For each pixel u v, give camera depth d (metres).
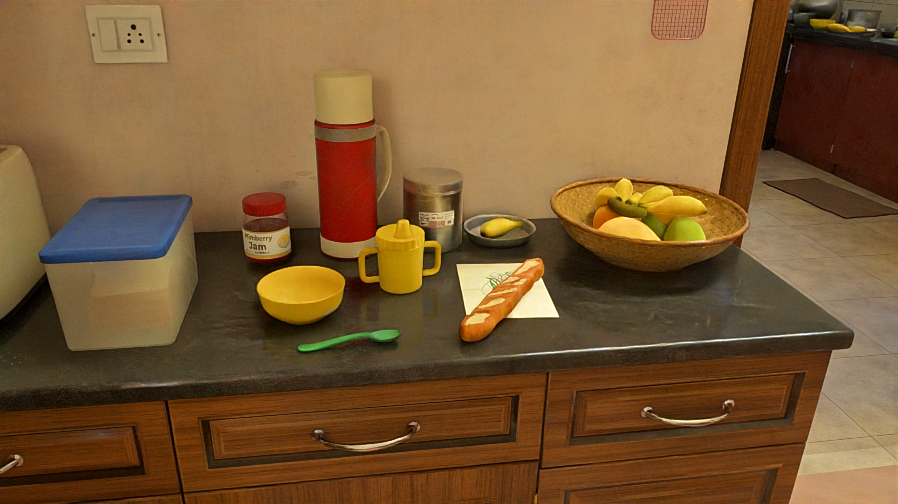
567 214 1.208
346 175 1.055
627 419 0.944
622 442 0.955
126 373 0.805
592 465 0.968
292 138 1.188
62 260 0.790
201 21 1.092
